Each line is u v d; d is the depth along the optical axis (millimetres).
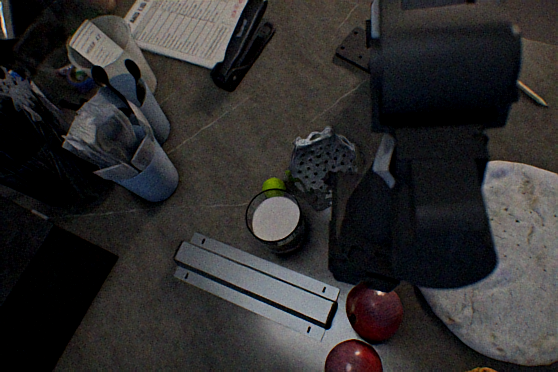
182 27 953
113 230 799
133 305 735
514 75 247
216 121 844
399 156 264
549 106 720
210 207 776
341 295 673
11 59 927
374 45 260
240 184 781
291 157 715
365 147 759
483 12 242
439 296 635
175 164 826
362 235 361
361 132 772
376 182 331
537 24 1815
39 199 859
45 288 643
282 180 767
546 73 743
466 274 264
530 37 1799
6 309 593
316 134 789
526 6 1859
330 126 789
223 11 946
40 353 681
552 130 703
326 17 887
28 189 874
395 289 660
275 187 729
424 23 246
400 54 244
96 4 989
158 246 768
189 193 796
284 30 896
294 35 886
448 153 259
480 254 248
